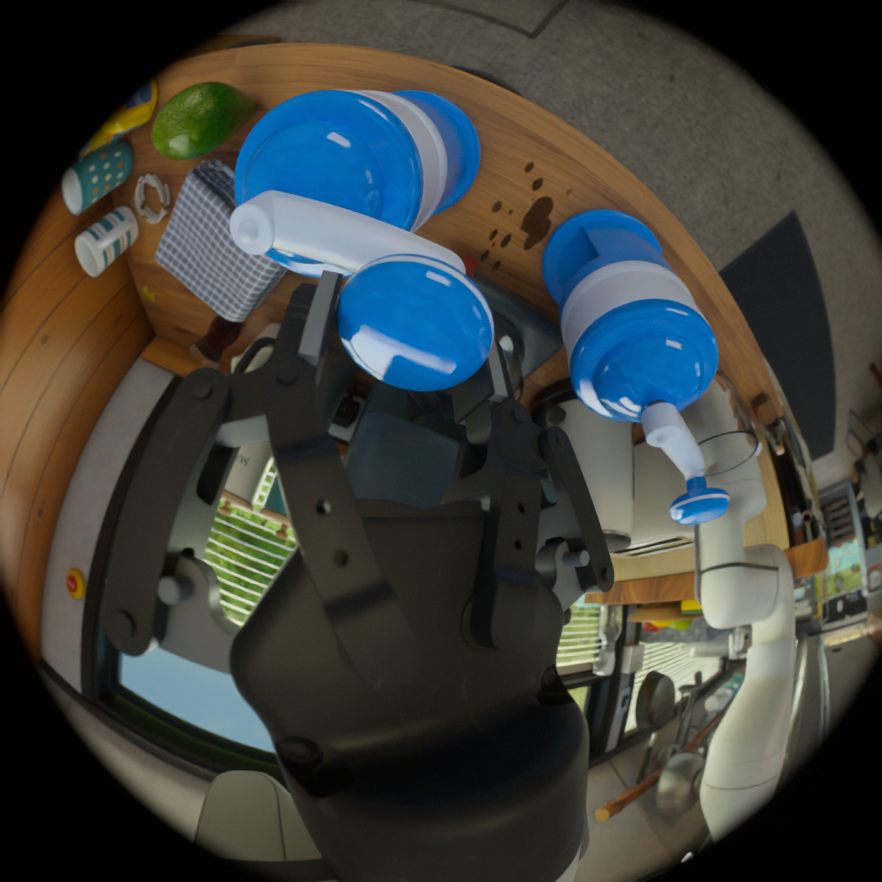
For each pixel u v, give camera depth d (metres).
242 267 0.214
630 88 0.299
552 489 0.201
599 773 0.399
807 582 1.717
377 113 0.060
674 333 0.123
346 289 0.067
